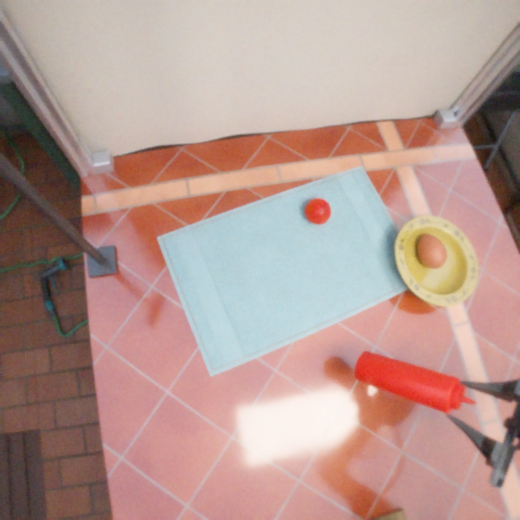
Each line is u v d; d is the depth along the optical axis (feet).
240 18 1.753
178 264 2.375
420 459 2.059
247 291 2.341
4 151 5.821
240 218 2.501
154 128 2.474
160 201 2.523
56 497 4.236
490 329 2.345
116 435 2.028
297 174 2.648
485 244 2.554
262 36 1.883
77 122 2.206
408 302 2.379
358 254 2.461
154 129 2.485
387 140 2.801
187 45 1.832
